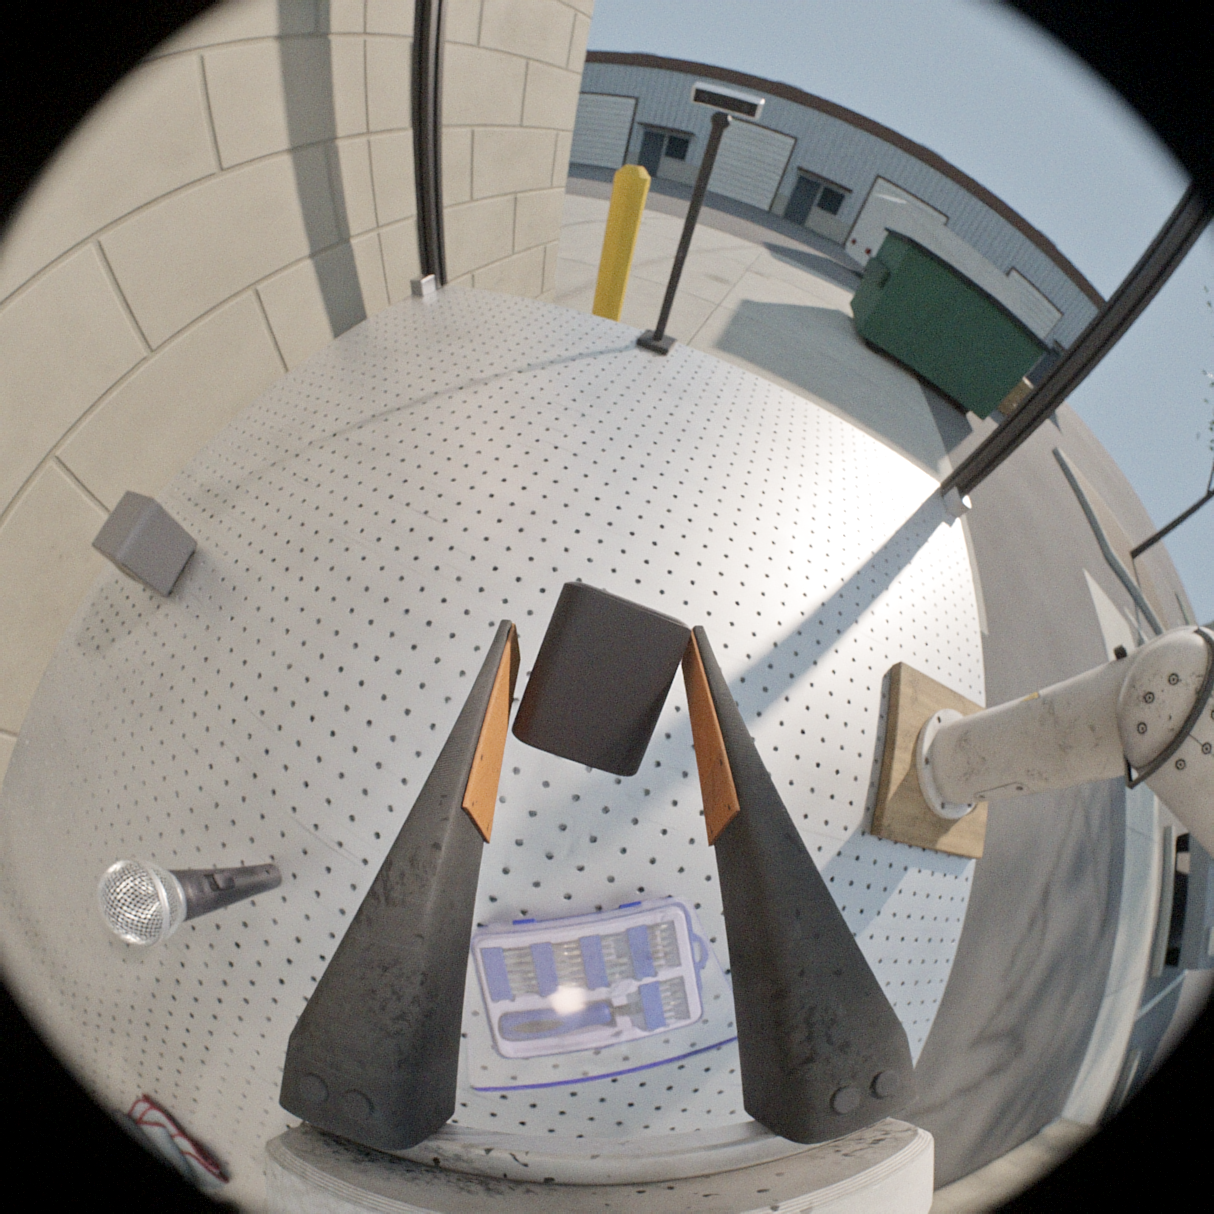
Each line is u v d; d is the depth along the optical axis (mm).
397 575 338
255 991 143
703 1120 151
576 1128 141
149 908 73
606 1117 150
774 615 387
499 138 535
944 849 277
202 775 216
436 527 368
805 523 458
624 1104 158
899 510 523
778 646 372
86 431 202
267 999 144
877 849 289
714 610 377
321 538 340
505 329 562
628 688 100
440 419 438
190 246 210
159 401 301
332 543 340
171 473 375
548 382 501
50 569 198
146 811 179
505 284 970
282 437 392
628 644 100
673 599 375
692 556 402
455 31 213
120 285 150
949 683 391
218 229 230
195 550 300
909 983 220
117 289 150
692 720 102
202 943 146
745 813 65
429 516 372
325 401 431
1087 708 161
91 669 207
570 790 284
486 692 87
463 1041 173
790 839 59
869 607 418
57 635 222
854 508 496
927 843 280
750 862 58
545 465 426
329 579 323
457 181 552
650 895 254
